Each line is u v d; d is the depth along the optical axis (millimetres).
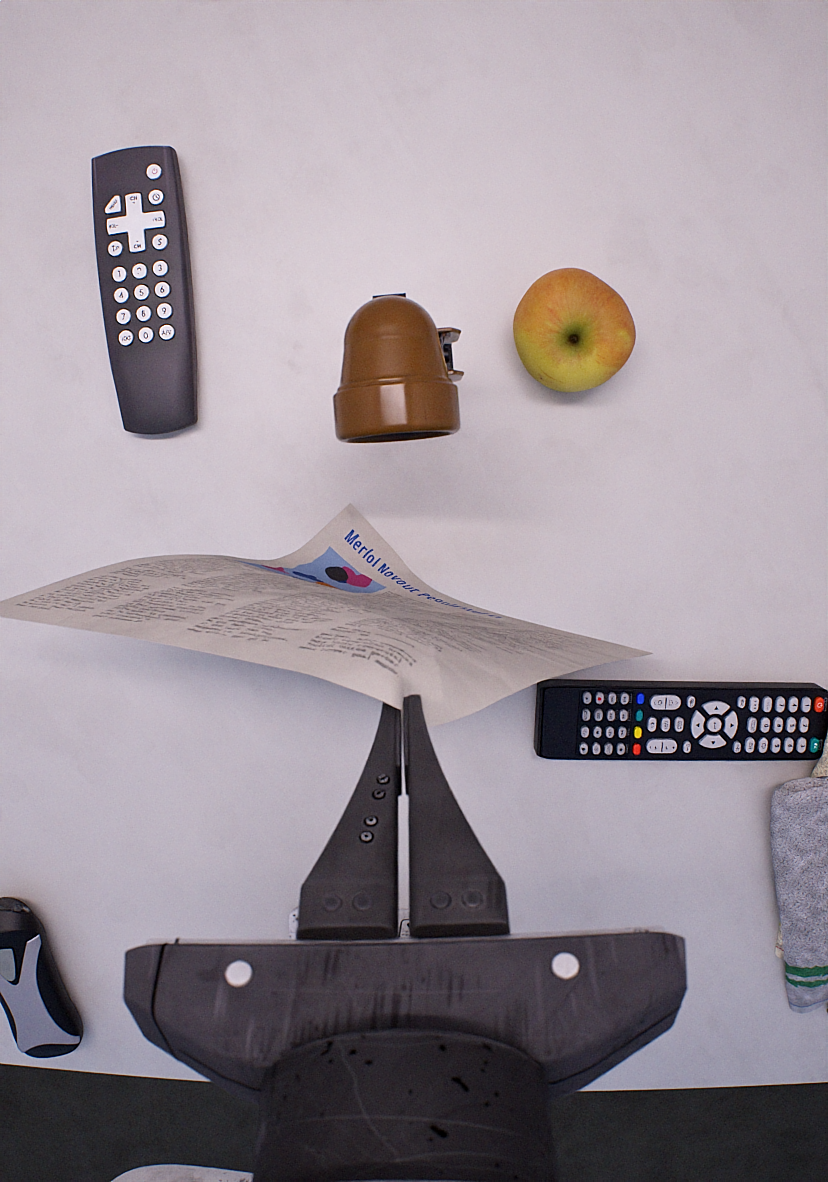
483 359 541
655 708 547
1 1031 614
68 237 532
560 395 543
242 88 518
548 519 554
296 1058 158
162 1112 1482
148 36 514
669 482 550
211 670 571
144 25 512
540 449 548
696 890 589
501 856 586
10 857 593
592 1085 612
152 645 569
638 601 561
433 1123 141
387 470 551
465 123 520
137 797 584
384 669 261
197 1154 1494
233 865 590
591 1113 1469
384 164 524
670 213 526
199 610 330
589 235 529
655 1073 610
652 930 194
